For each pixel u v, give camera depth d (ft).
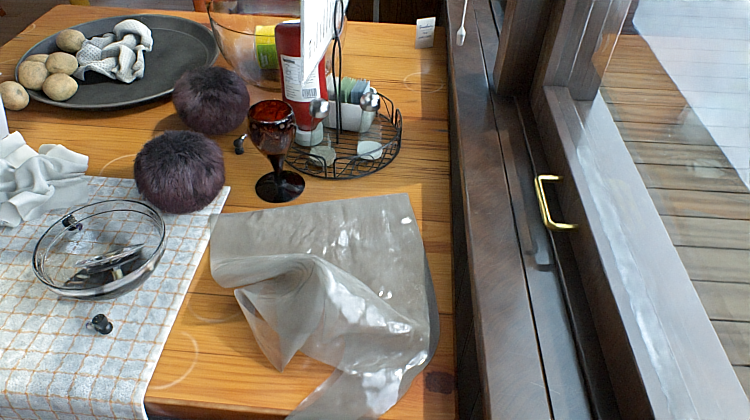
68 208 2.277
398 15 6.513
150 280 2.003
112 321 1.865
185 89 2.511
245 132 2.742
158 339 1.817
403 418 1.647
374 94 2.351
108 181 2.415
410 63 3.324
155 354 1.775
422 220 2.294
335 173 2.441
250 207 2.329
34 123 2.758
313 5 1.836
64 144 2.632
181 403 1.672
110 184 2.399
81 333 1.828
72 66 2.908
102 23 3.502
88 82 3.037
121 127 2.749
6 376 1.701
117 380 1.698
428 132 2.779
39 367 1.726
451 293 2.007
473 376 2.757
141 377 1.710
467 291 3.120
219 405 1.667
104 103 2.880
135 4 9.811
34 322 1.856
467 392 2.916
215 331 1.861
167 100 2.948
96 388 1.681
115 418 1.706
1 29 8.936
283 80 2.404
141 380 1.702
